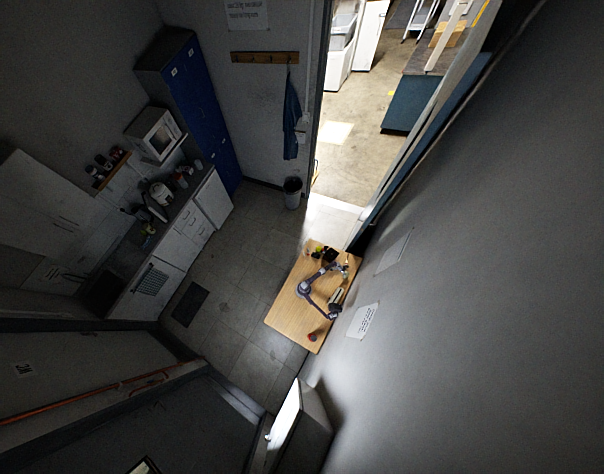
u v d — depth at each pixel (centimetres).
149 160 204.1
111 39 151.6
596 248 23.5
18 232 136.8
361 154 292.9
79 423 94.4
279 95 177.4
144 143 177.3
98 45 147.2
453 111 128.0
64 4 126.6
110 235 217.1
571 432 18.6
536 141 42.1
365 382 61.2
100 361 157.4
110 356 170.0
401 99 248.4
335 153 305.4
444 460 28.0
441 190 80.0
